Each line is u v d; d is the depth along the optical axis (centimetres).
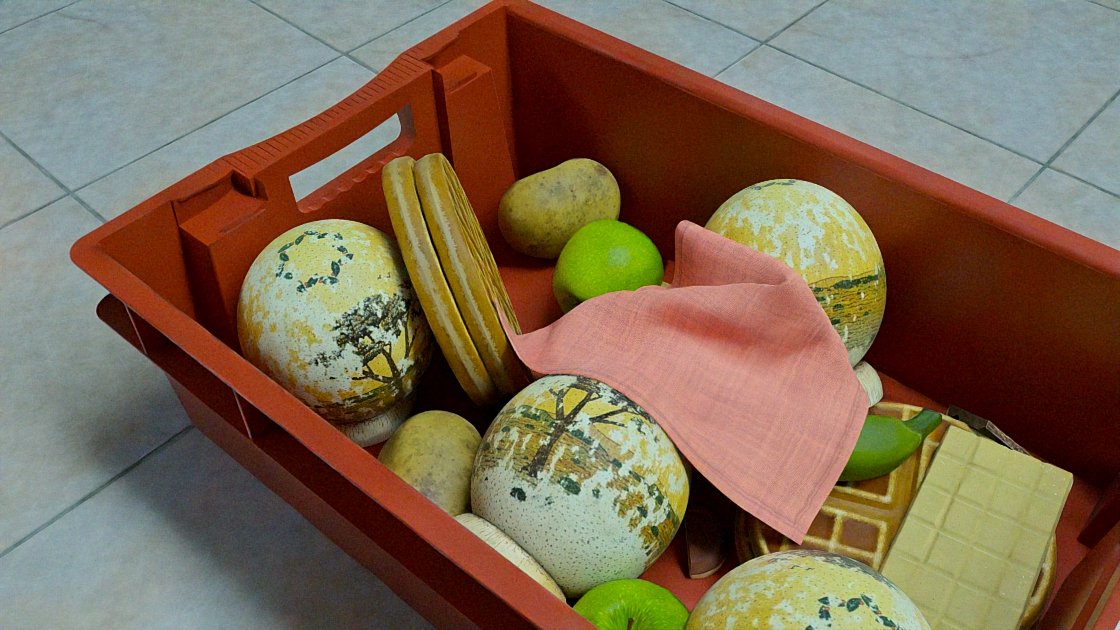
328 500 55.9
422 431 64.9
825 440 61.7
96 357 79.8
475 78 78.6
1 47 111.2
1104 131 98.3
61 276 86.1
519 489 57.1
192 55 109.6
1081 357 64.9
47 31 113.3
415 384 68.1
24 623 64.3
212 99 103.9
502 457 58.4
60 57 109.6
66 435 74.5
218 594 65.5
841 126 99.3
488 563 47.5
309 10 115.8
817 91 103.5
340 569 66.7
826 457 61.5
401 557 53.4
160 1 117.6
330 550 67.7
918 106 101.5
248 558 67.3
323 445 52.3
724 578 50.9
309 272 62.0
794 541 61.5
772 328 62.8
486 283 66.4
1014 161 95.3
